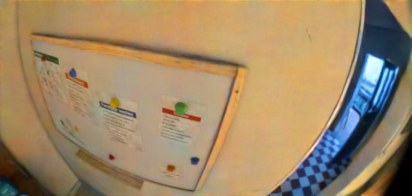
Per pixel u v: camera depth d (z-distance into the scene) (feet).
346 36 0.713
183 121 1.155
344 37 0.723
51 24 1.187
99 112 1.335
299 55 0.879
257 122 1.100
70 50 1.171
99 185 2.702
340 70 0.812
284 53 0.901
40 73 1.471
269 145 1.163
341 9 0.662
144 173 1.599
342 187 1.626
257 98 1.036
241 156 1.254
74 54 1.173
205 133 1.163
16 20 1.363
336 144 5.467
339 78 0.834
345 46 0.740
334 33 0.747
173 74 1.044
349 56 0.749
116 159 1.618
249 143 1.183
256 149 1.199
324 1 0.699
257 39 0.913
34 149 1.756
